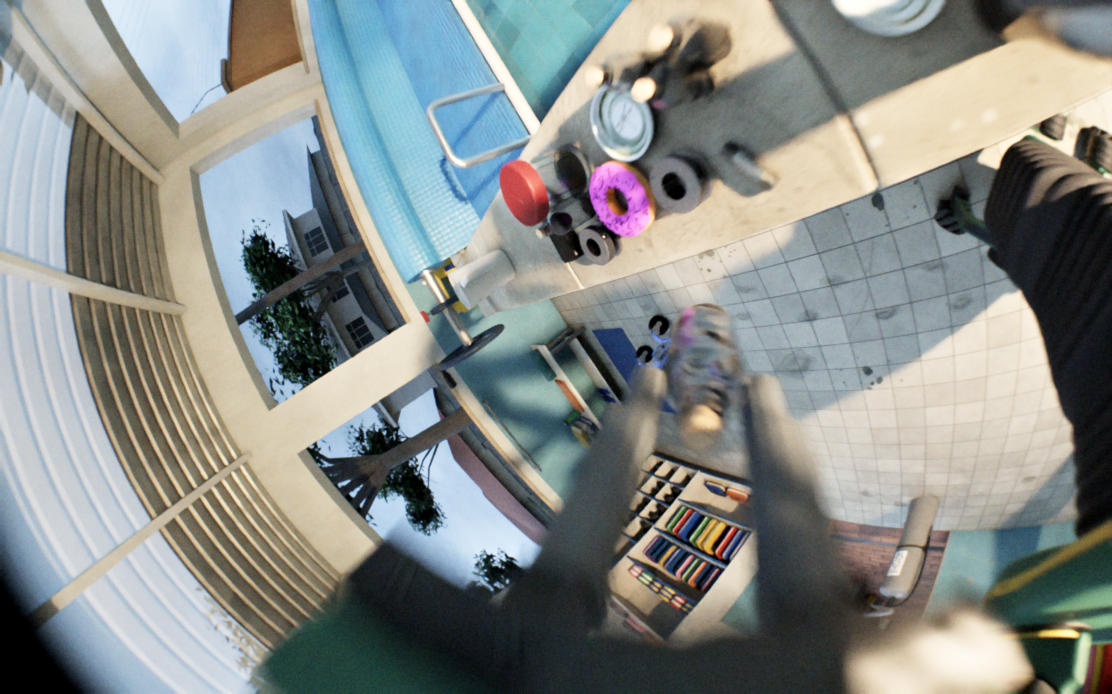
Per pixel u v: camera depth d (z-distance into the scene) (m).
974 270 0.608
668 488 2.512
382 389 2.086
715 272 1.488
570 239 0.578
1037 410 0.377
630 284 2.025
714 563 1.518
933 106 0.151
